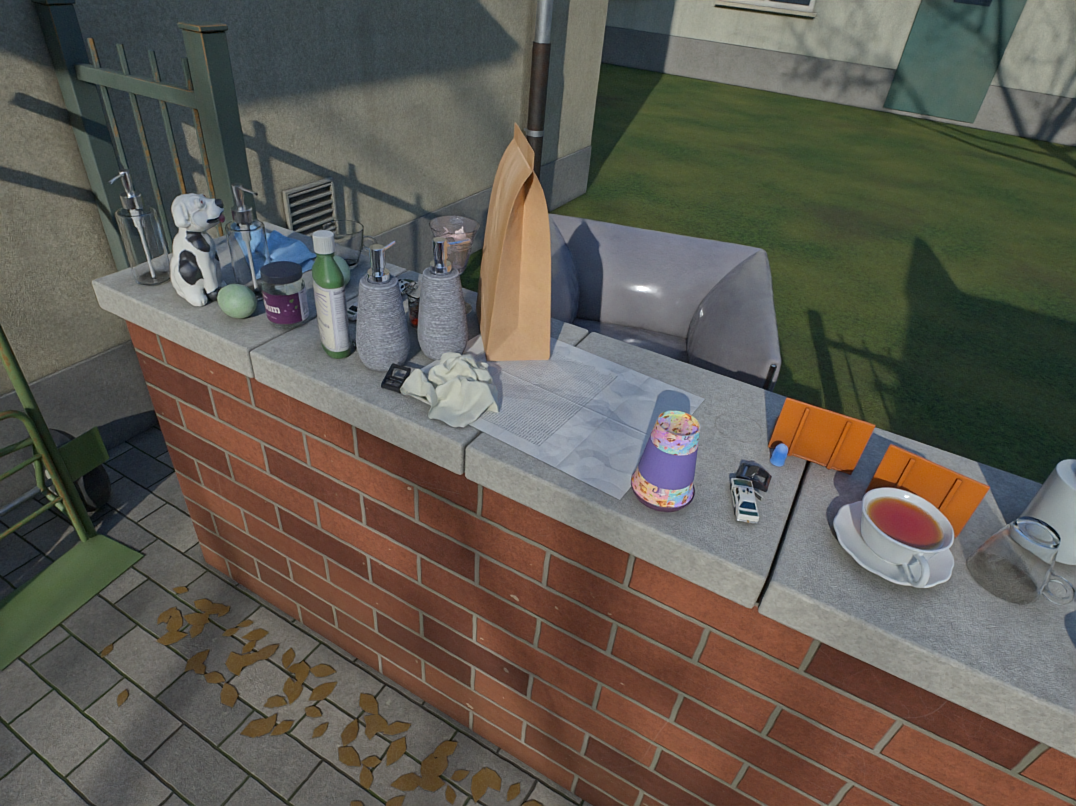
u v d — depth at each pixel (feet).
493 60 10.100
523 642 3.681
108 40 5.325
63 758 4.199
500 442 2.993
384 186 8.938
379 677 4.859
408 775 4.303
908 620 2.347
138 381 6.644
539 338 3.544
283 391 3.469
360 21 7.558
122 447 6.679
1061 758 2.296
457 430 3.040
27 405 4.772
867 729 2.696
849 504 2.743
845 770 2.884
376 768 4.325
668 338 6.286
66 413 6.093
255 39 6.481
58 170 5.346
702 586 2.635
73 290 5.795
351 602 4.533
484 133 10.591
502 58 10.289
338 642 4.991
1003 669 2.206
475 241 11.455
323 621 4.937
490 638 3.839
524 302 3.457
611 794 4.039
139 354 4.308
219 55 4.244
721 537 2.614
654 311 6.226
